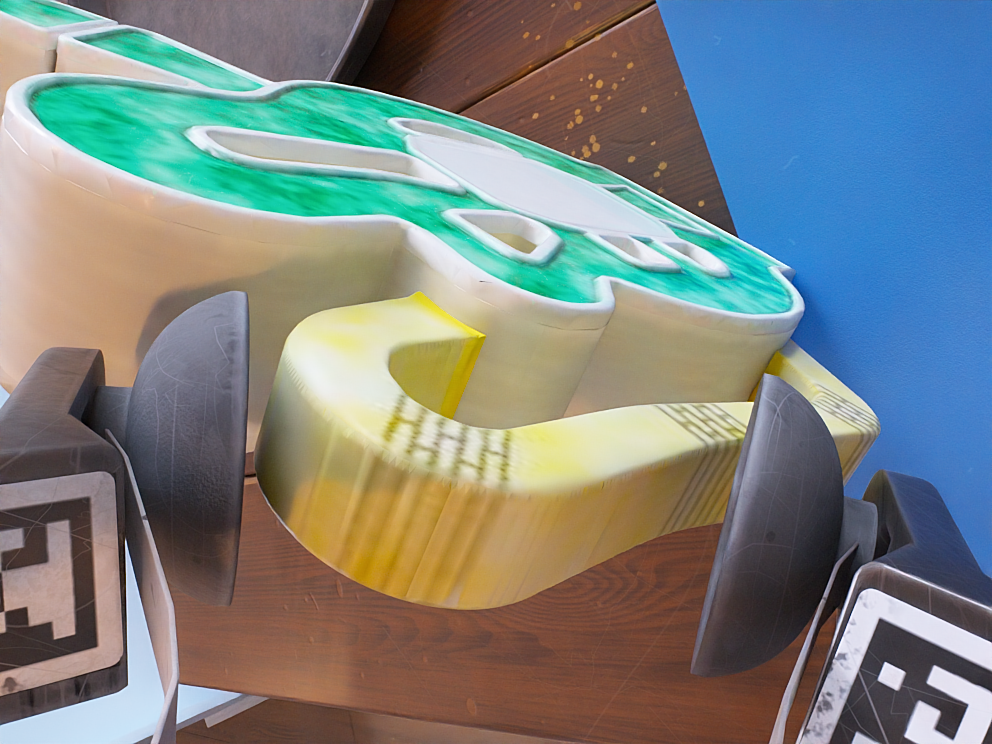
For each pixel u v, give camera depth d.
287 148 0.160
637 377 0.166
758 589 0.085
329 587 0.436
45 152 0.110
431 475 0.089
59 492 0.066
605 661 0.320
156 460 0.085
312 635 0.450
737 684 0.283
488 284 0.127
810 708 0.073
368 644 0.418
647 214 0.239
